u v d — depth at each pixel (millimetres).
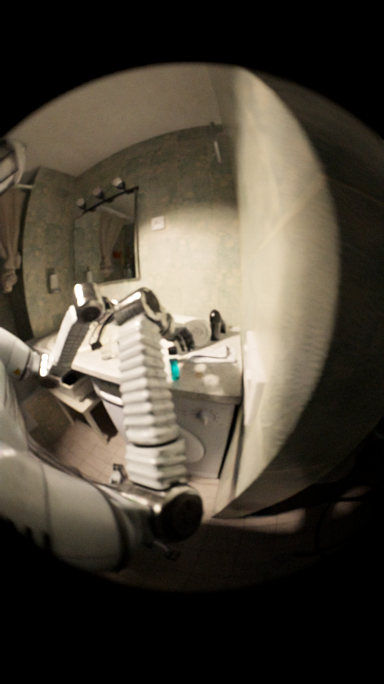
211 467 621
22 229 535
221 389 395
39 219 620
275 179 77
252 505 155
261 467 94
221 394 376
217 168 585
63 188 685
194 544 228
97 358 570
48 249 810
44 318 889
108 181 733
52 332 939
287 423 76
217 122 380
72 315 276
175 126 428
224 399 377
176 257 841
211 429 495
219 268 805
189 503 102
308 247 61
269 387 138
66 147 300
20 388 884
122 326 243
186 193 691
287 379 93
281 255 109
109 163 664
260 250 201
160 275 899
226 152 519
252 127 60
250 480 108
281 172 61
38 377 301
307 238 60
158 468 125
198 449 526
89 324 303
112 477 506
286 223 85
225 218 701
